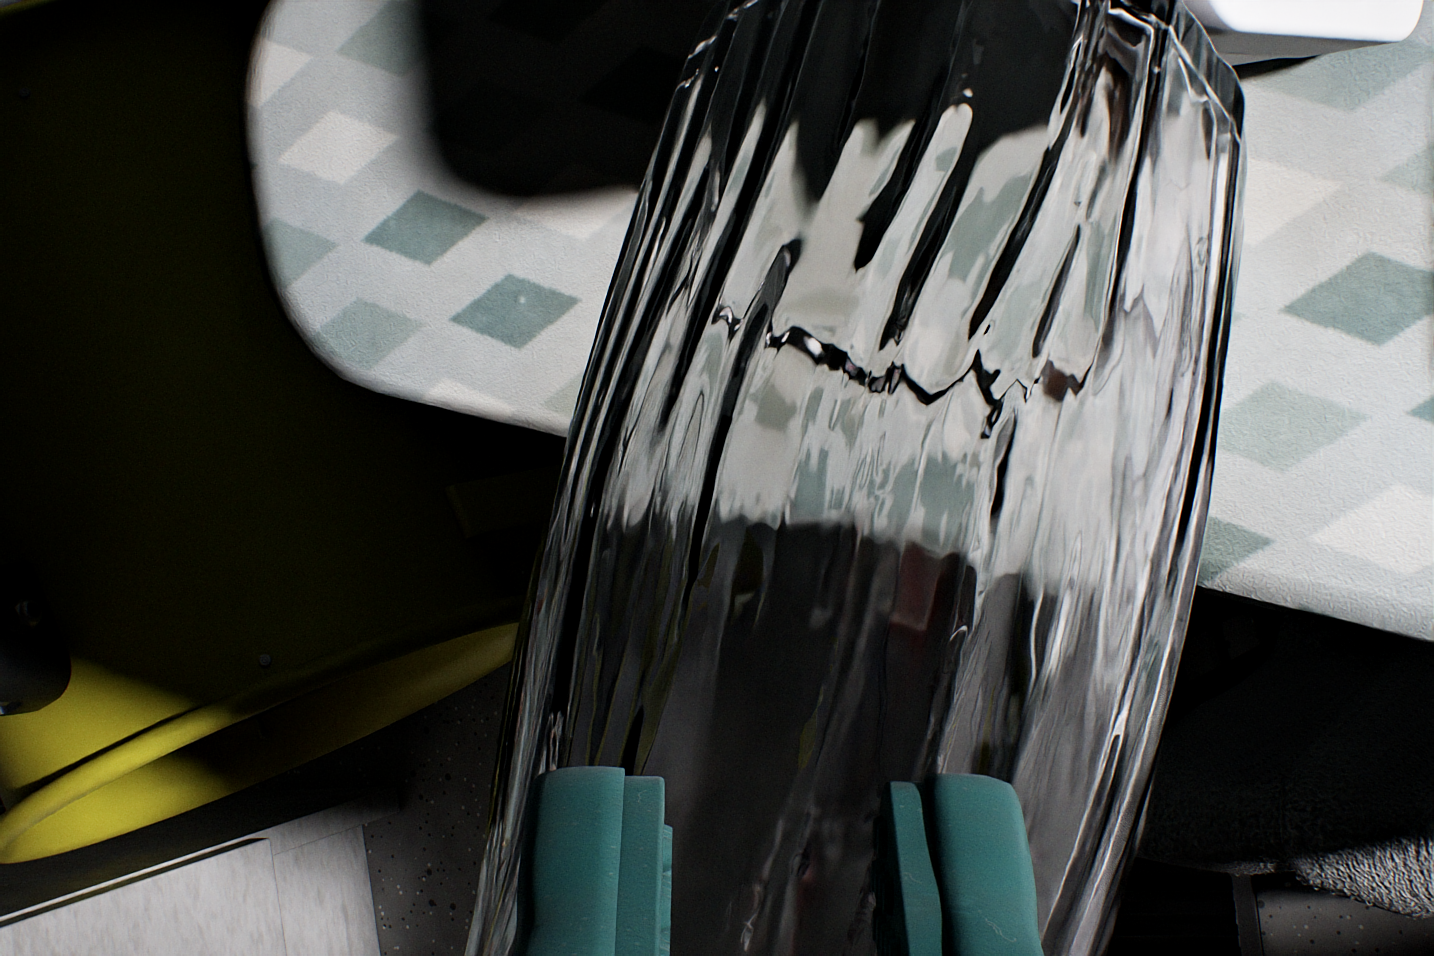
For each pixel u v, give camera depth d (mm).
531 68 642
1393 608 548
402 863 1861
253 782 1747
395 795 1853
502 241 652
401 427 1544
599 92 633
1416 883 1194
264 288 1509
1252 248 554
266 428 1478
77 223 1478
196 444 1463
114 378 1464
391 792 1850
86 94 1497
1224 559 565
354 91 671
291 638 1450
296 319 690
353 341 680
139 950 1614
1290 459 555
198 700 1439
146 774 1708
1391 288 540
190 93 1529
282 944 1717
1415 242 537
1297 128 547
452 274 661
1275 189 550
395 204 668
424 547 1512
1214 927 1549
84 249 1476
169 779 1715
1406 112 535
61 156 1484
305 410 1494
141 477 1456
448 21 653
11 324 1470
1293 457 555
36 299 1470
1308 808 1214
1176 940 1560
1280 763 1317
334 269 681
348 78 671
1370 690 1285
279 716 1747
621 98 630
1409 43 533
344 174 675
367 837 1874
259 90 687
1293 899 1524
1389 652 1449
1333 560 553
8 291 1472
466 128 654
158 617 1446
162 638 1445
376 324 676
